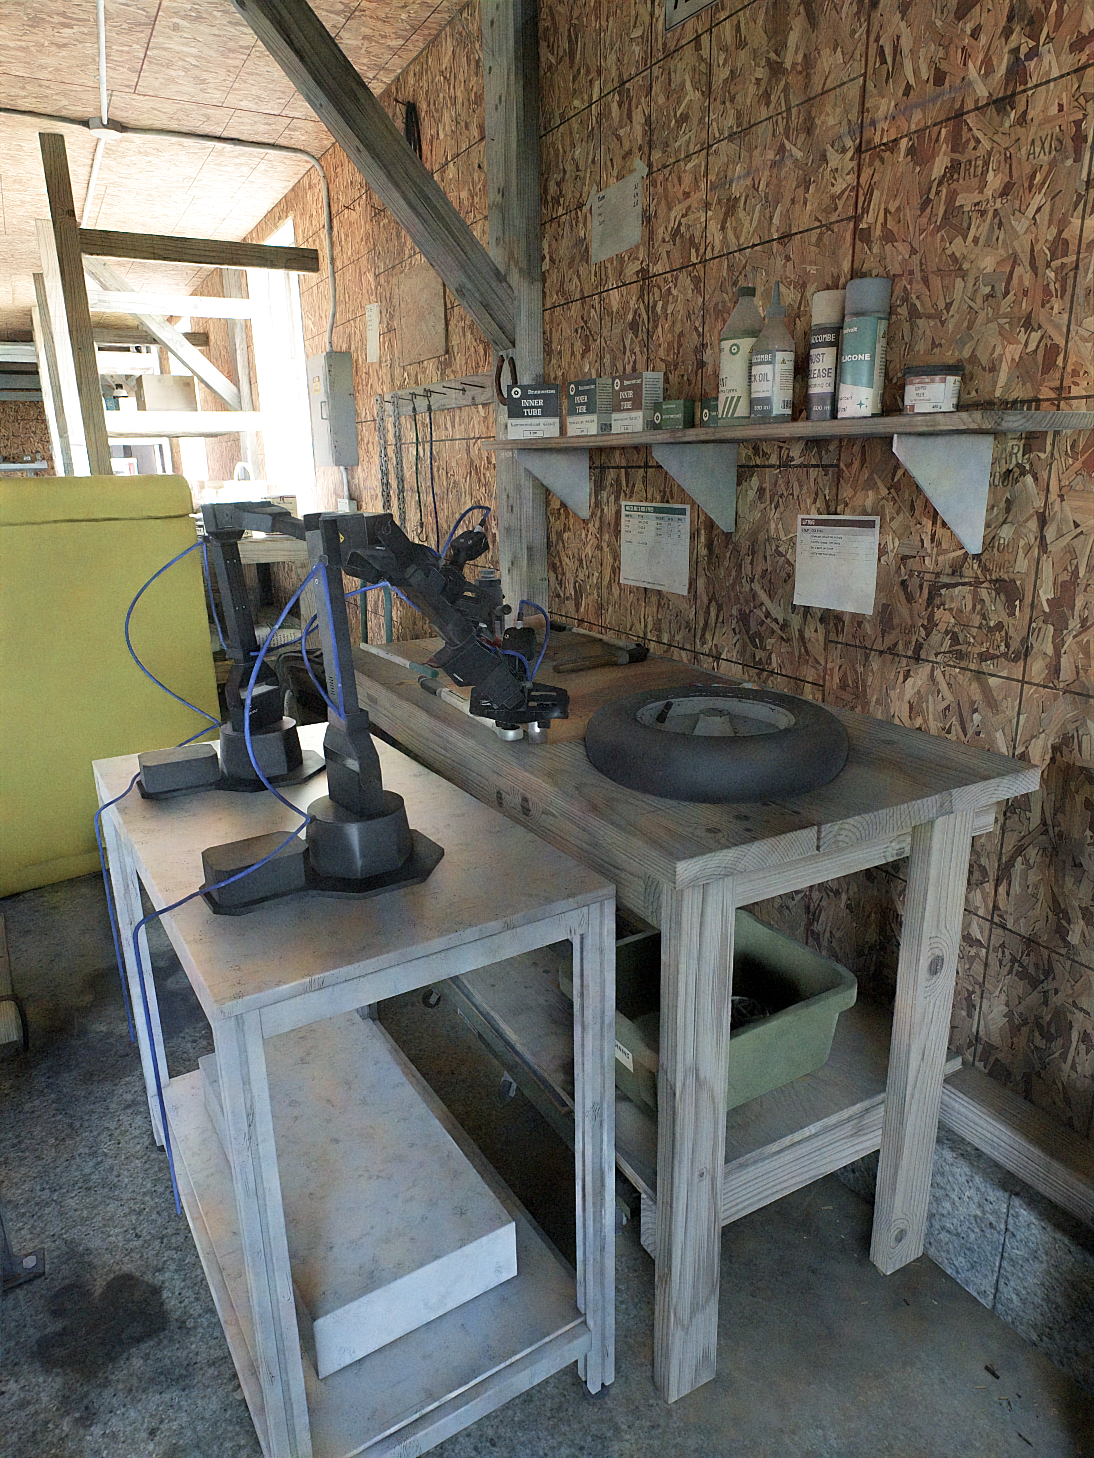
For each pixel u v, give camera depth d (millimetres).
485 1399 1232
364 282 3638
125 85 3102
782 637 1857
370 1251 1320
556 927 1109
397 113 3117
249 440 5680
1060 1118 1464
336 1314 1230
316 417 4091
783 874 1259
